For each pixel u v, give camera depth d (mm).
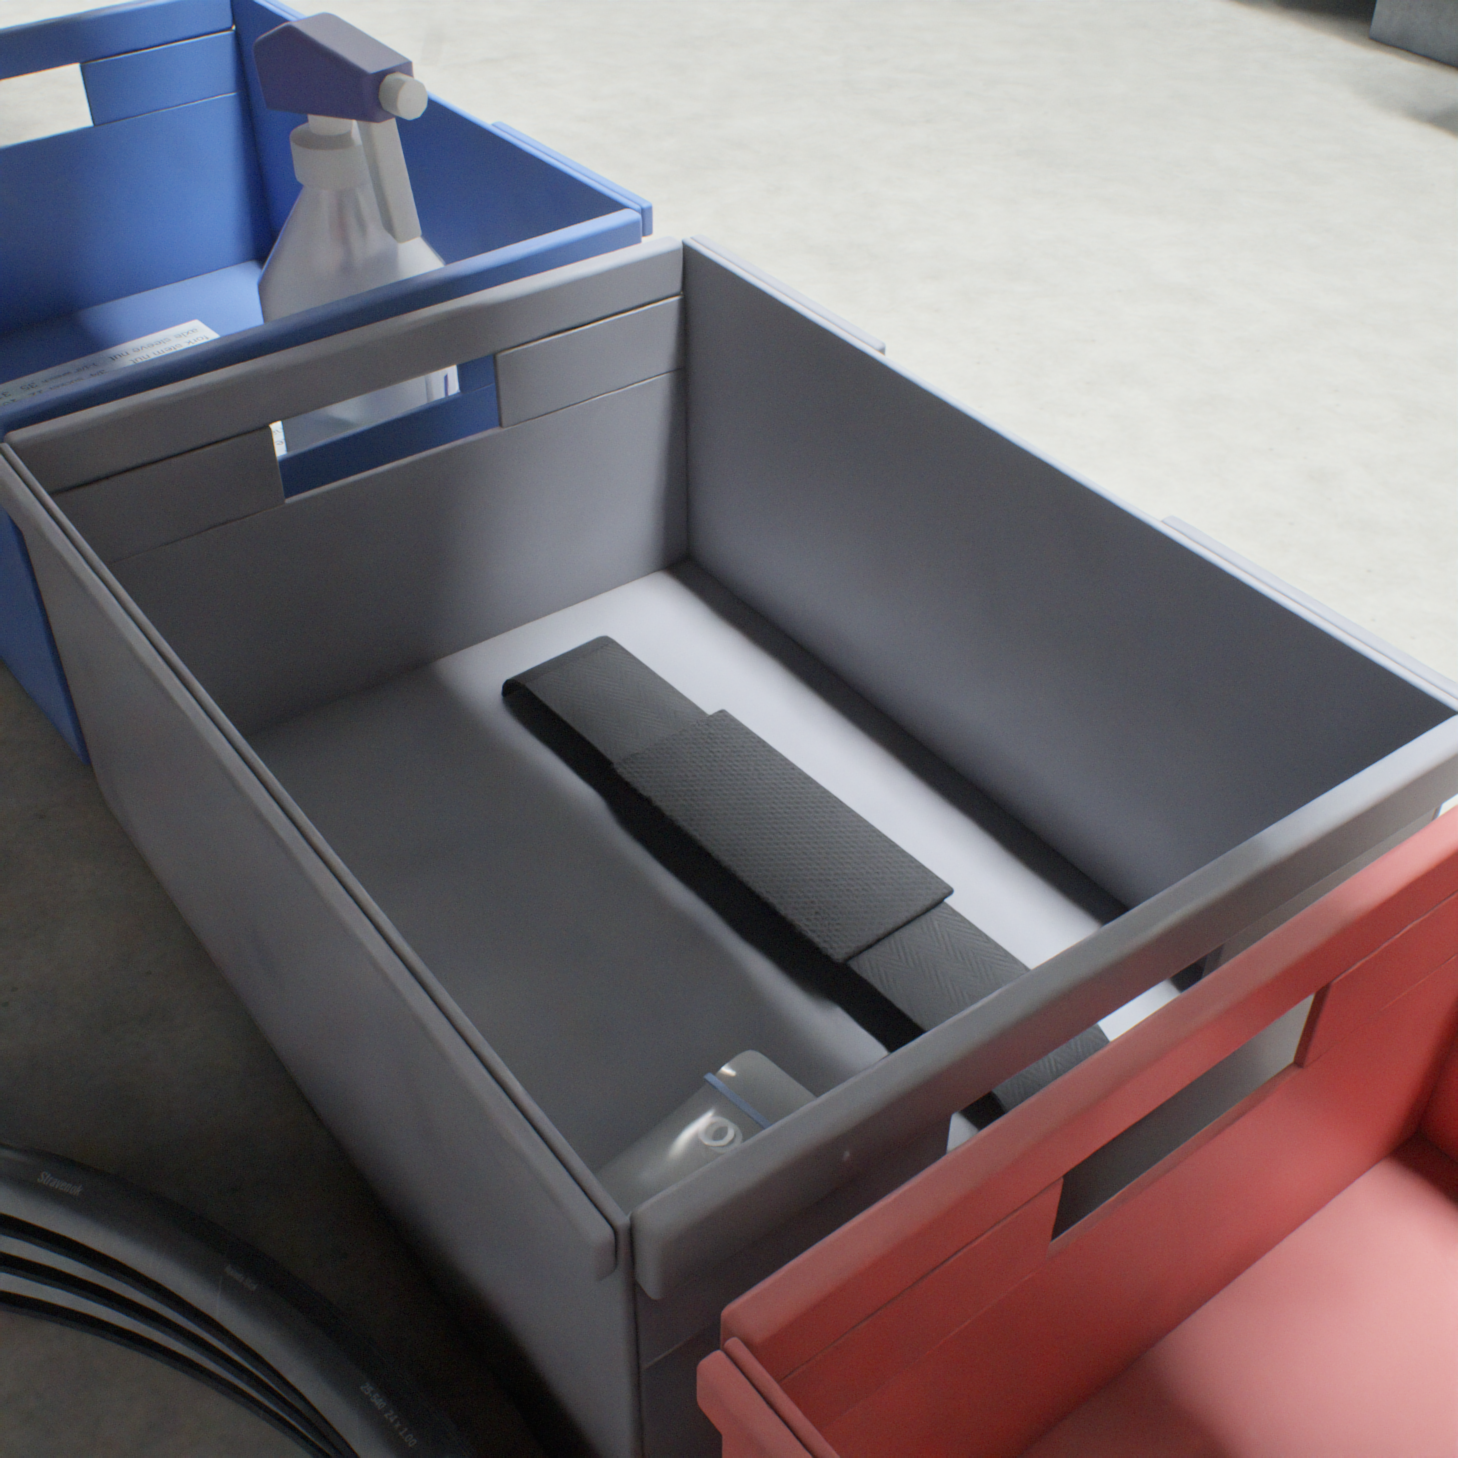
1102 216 1183
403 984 426
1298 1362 531
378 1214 575
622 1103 604
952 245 1147
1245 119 1320
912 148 1273
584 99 1344
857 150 1269
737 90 1360
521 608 809
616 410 780
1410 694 523
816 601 776
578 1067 616
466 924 669
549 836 706
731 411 774
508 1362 507
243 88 1051
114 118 1011
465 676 786
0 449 618
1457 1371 529
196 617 705
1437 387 1005
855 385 692
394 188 722
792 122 1310
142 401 644
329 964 501
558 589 817
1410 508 906
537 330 731
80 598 562
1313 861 477
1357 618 832
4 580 719
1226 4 1526
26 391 981
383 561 746
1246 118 1321
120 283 1065
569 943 662
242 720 746
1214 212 1189
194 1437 516
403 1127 503
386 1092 504
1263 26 1482
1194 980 649
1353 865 515
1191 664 595
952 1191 382
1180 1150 463
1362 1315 543
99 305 1064
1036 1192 407
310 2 1517
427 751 746
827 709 770
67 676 683
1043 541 634
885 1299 385
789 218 1178
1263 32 1470
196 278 1092
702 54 1422
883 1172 435
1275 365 1024
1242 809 602
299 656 746
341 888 452
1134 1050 412
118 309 1060
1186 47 1441
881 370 674
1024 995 425
